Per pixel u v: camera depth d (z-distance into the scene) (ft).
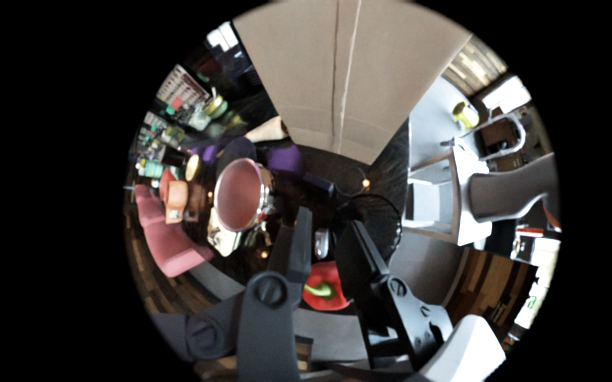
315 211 0.617
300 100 0.270
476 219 0.847
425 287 3.263
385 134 0.349
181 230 0.490
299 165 0.610
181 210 0.457
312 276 0.420
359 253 0.167
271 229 0.597
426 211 2.096
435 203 2.120
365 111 0.274
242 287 2.731
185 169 0.493
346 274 0.183
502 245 1.957
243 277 0.572
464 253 3.334
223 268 0.555
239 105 0.554
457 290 2.907
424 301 3.278
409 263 3.180
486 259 2.099
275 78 0.168
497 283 1.221
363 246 0.167
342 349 3.004
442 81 3.721
